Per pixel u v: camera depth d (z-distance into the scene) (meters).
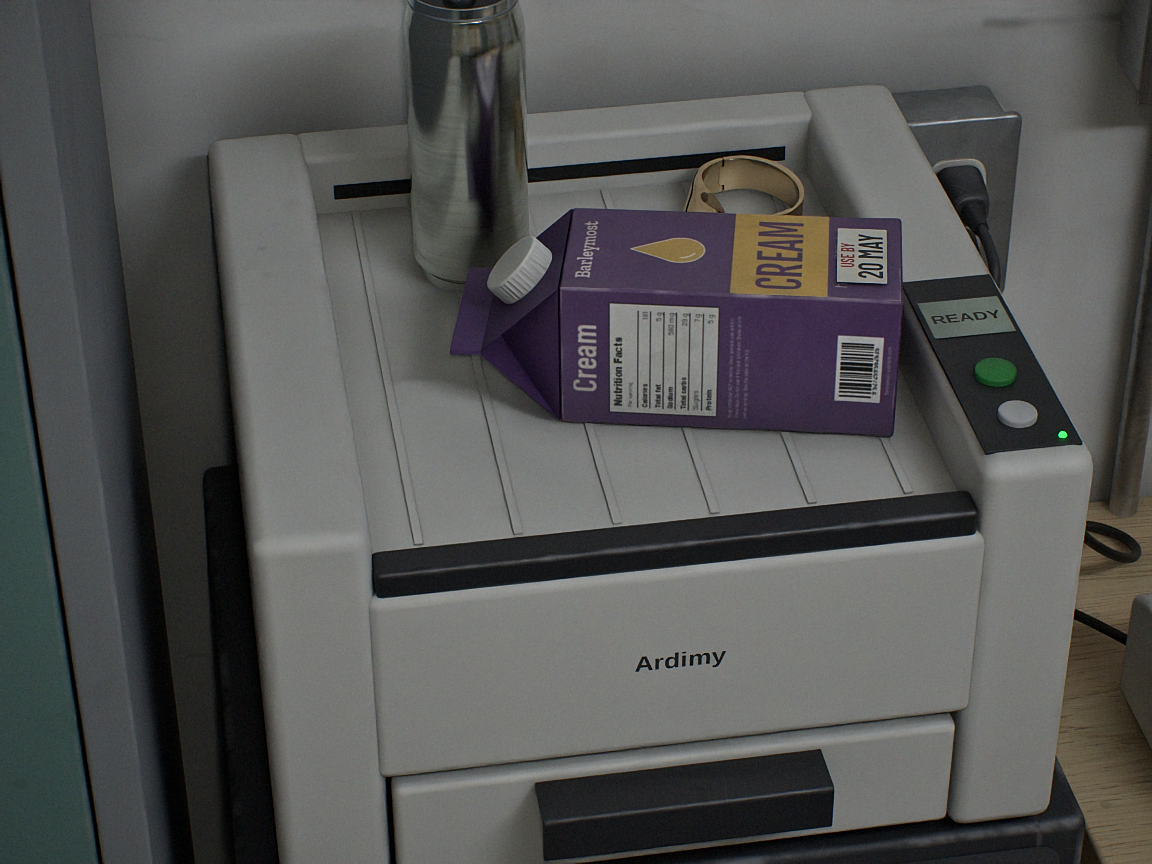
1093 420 1.600
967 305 1.227
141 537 1.305
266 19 1.362
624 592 1.130
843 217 1.218
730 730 1.185
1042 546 1.153
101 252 1.164
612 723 1.171
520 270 1.194
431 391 1.237
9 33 0.855
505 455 1.195
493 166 1.262
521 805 1.187
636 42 1.404
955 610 1.166
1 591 0.980
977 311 1.223
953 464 1.174
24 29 0.855
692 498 1.168
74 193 0.972
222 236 1.287
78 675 1.009
